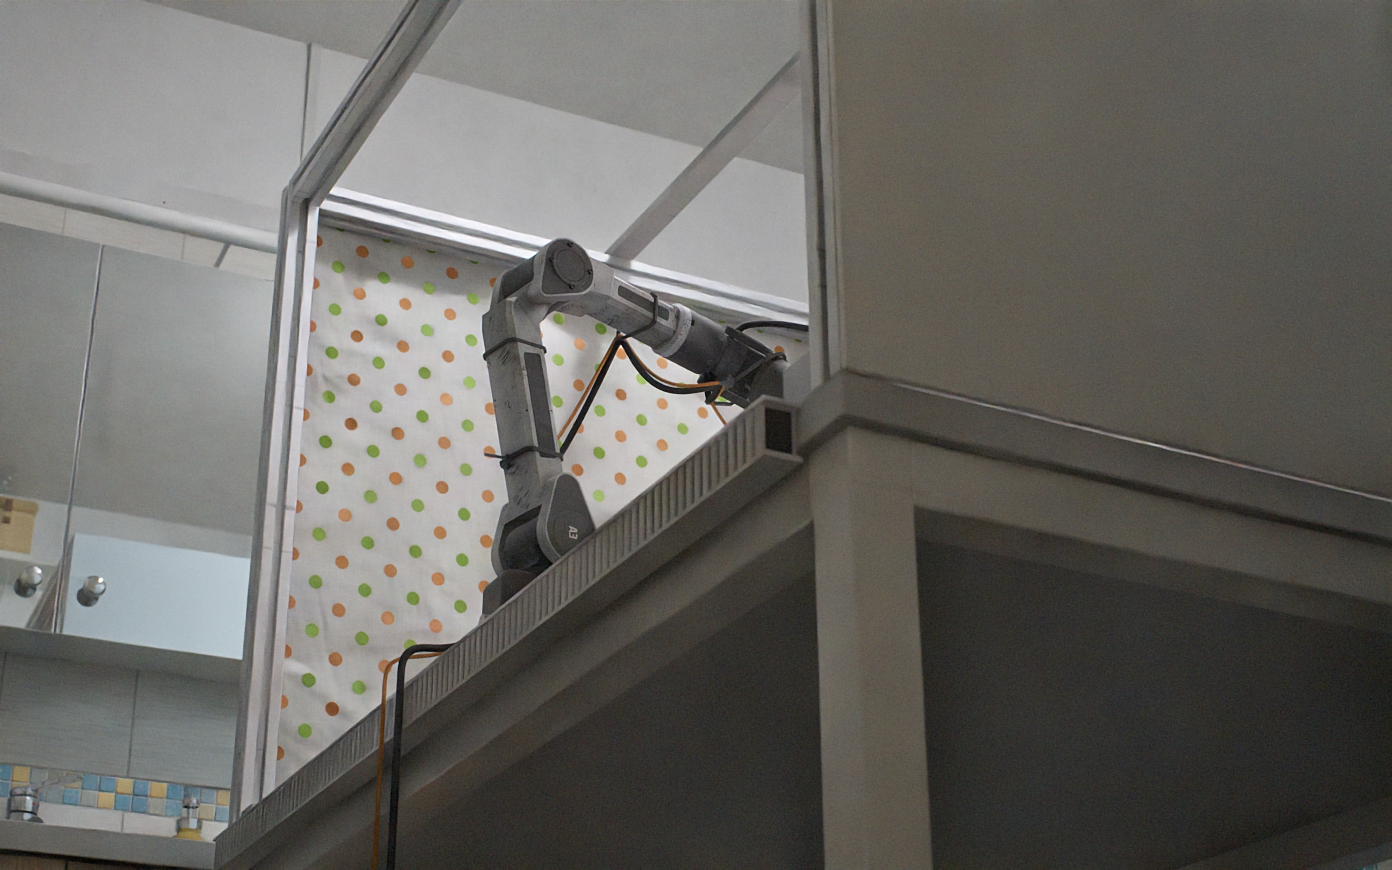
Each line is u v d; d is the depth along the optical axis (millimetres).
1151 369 1552
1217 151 1678
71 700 3358
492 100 4179
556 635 1747
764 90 2727
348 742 2106
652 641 1659
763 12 3958
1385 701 1960
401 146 4043
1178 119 1671
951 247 1505
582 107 4234
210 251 3769
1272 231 1672
